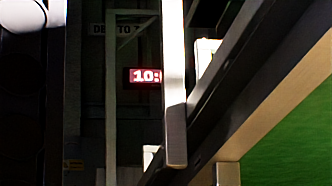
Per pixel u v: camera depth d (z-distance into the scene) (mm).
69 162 5640
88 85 6119
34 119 903
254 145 1512
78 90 5925
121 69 6196
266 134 1431
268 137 1453
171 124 1662
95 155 5680
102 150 5699
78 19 6133
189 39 6353
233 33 1261
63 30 963
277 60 1238
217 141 1668
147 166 2546
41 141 899
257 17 1146
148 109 6097
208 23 3674
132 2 6416
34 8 951
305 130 1408
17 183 868
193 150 1910
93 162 5660
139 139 5946
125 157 5884
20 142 885
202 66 1638
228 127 1568
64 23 967
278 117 1196
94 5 6369
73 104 5882
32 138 895
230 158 1467
